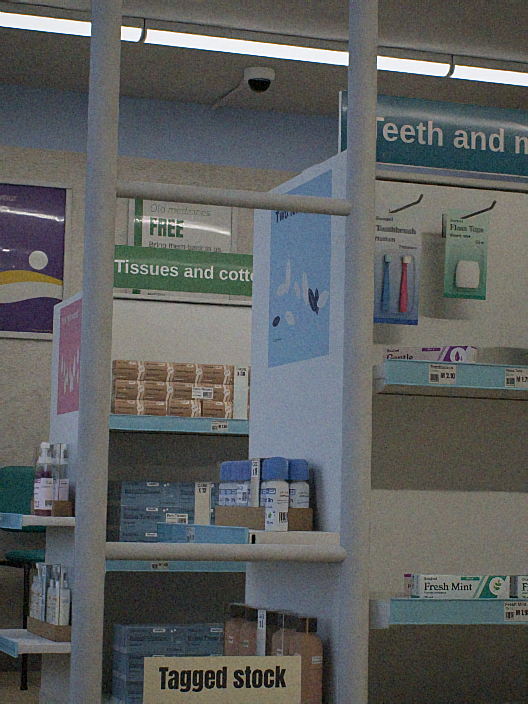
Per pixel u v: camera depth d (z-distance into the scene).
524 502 2.864
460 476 2.829
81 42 6.008
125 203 6.747
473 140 2.908
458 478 2.827
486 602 2.513
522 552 2.855
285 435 2.808
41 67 6.365
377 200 2.821
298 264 2.789
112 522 4.400
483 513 2.837
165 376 4.424
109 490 4.449
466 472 2.833
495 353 2.869
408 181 2.852
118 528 4.337
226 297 6.850
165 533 2.880
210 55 6.144
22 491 6.317
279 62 6.221
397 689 2.759
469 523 2.827
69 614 4.351
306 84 6.535
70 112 6.703
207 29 5.763
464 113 2.907
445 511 2.814
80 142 6.706
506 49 5.981
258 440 2.944
